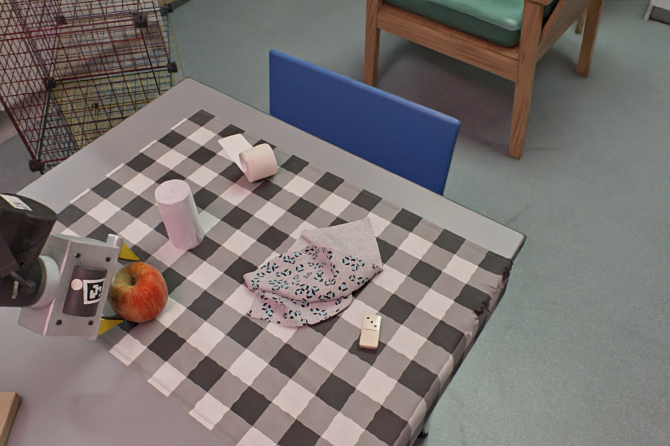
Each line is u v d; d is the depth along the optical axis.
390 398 0.722
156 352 0.763
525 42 1.773
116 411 0.711
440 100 2.293
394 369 0.748
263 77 2.390
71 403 0.717
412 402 0.718
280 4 2.773
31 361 0.754
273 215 0.920
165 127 1.060
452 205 0.936
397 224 0.909
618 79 2.387
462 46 1.925
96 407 0.714
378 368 0.749
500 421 1.449
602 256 1.789
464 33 1.953
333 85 1.067
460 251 0.874
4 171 2.025
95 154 1.013
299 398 0.722
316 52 2.510
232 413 0.709
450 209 0.931
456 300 0.817
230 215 0.920
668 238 1.837
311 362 0.754
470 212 0.927
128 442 0.686
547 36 1.830
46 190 0.955
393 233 0.897
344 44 2.551
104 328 0.748
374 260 0.859
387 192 0.955
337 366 0.750
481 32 1.894
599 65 2.451
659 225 1.872
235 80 2.376
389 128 1.050
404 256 0.868
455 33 1.953
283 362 0.754
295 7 2.755
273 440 0.688
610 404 1.479
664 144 2.127
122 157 1.008
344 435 0.692
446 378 0.774
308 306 0.808
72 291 0.667
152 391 0.728
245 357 0.758
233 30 2.622
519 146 2.032
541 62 2.465
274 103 1.173
